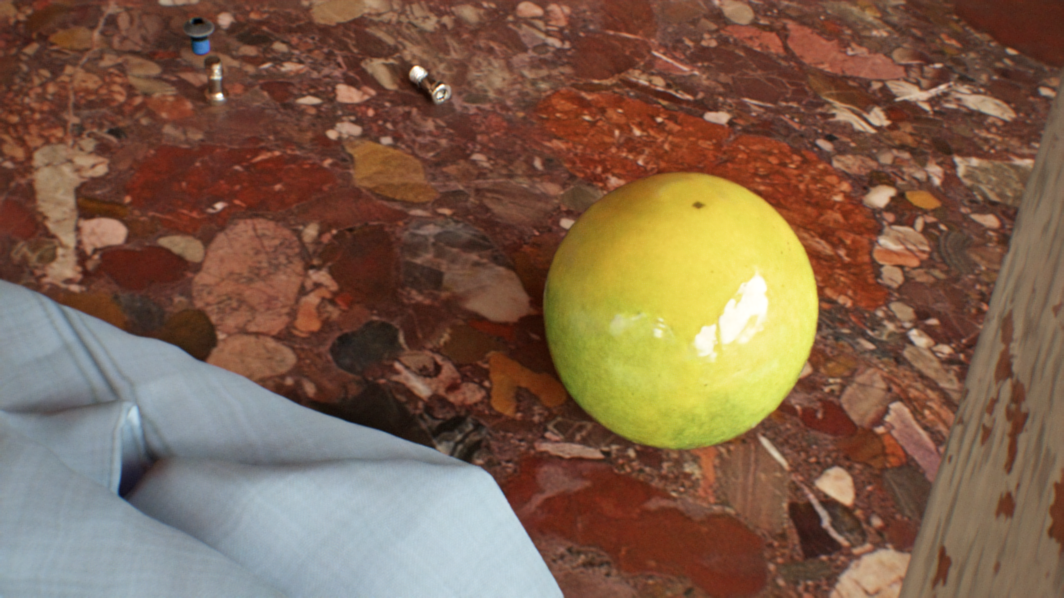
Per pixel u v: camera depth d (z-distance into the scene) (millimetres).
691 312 329
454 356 396
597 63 503
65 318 375
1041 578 359
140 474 336
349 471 322
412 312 407
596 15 525
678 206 339
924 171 473
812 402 394
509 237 433
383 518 314
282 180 444
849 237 445
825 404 393
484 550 318
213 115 465
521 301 413
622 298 333
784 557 355
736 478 372
